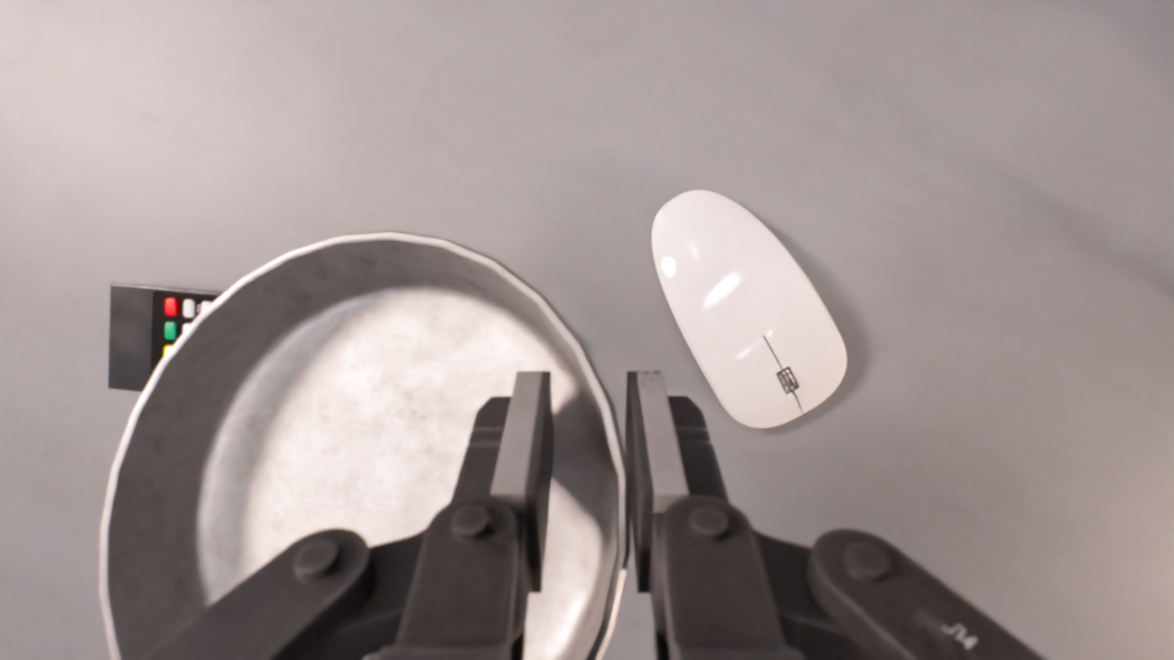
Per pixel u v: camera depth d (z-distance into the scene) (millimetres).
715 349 235
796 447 255
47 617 296
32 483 291
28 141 278
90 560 291
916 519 252
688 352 256
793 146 246
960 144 240
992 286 242
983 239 241
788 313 230
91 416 285
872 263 246
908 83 240
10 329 286
